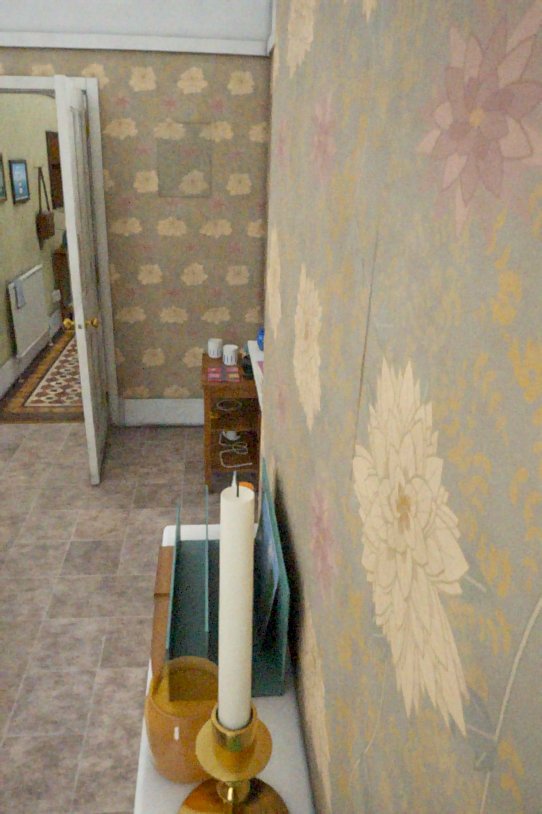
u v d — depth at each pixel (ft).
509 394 0.523
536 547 0.478
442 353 0.675
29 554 8.452
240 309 11.790
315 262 1.477
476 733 0.583
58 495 9.941
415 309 0.763
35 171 16.467
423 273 0.733
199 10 9.592
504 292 0.530
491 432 0.557
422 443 0.741
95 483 10.269
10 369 14.275
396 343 0.842
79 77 9.788
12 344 14.622
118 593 7.786
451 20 0.629
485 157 0.561
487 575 0.565
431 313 0.708
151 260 11.220
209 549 2.468
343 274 1.171
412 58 0.756
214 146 10.498
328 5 1.280
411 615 0.781
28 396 13.853
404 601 0.810
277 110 2.258
